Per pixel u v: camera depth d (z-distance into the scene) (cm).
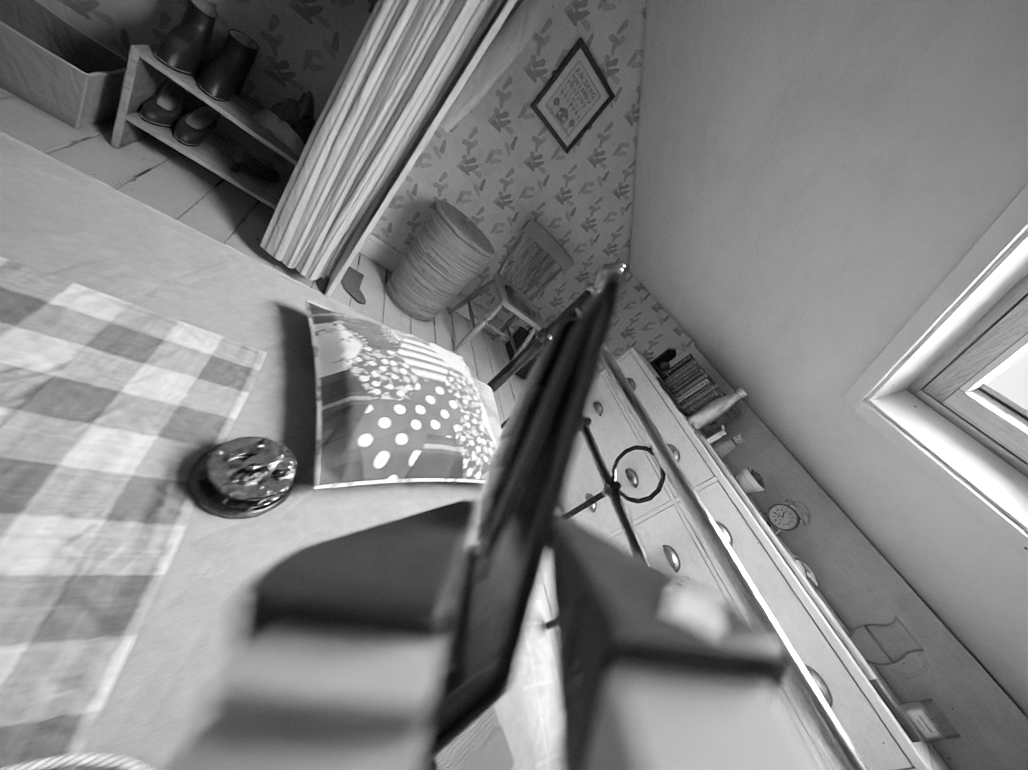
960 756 95.5
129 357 35.6
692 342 197.5
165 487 31.4
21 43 102.1
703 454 139.7
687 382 176.0
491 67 125.2
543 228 208.6
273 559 33.8
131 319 38.0
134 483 30.1
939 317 84.0
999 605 90.6
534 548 8.2
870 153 89.3
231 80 125.8
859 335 105.3
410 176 180.9
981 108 69.3
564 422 9.3
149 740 23.1
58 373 31.0
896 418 102.4
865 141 89.7
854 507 124.7
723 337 169.7
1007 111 66.3
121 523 28.1
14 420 27.5
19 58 104.0
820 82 96.0
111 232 42.4
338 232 134.7
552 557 9.2
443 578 5.2
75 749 21.1
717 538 42.7
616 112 182.2
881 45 81.3
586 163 196.6
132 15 125.6
